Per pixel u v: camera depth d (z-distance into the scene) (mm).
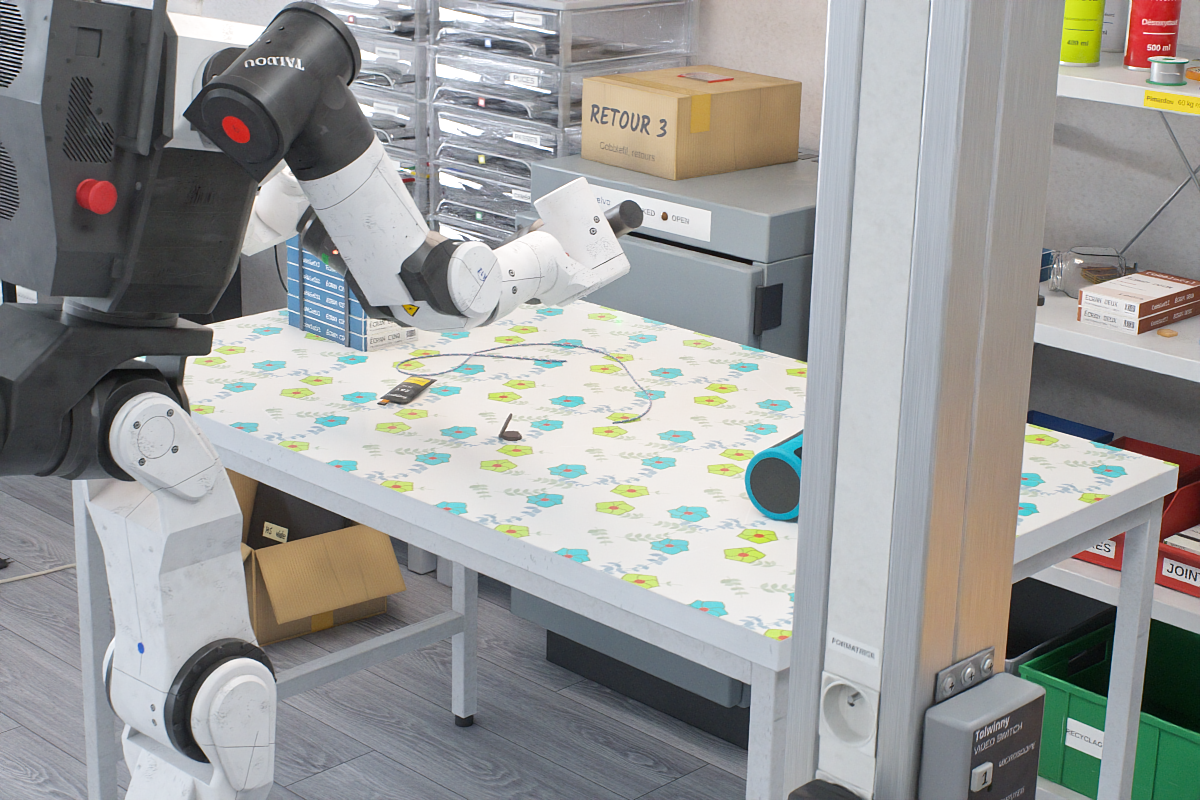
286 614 3875
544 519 2364
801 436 2407
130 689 2329
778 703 2101
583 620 3705
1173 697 3453
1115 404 3515
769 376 2916
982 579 1307
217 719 2285
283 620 3867
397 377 2868
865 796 1328
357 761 3522
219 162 2085
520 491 2449
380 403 2748
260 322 3116
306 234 2579
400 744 3584
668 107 3475
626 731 3652
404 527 2460
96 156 2210
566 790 3443
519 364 2942
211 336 2203
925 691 1289
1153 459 2617
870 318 1250
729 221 3325
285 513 4273
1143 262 3424
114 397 2141
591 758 3552
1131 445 3287
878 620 1293
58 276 2026
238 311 4927
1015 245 1246
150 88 1991
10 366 2066
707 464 2556
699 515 2388
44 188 1990
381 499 2464
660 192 3419
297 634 3995
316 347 2998
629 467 2539
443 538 2413
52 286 2030
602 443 2622
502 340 3056
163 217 2065
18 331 2106
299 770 3487
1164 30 2942
